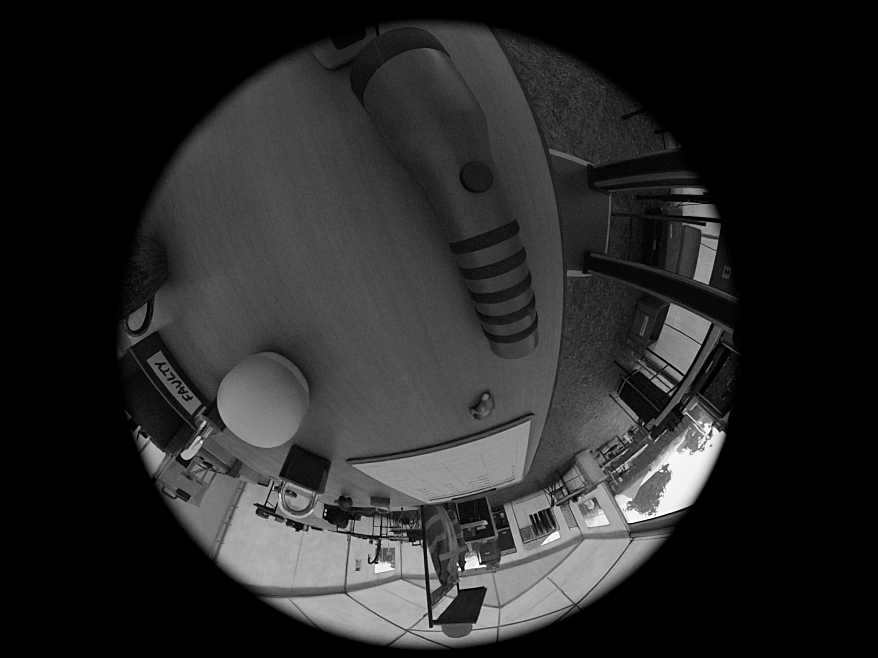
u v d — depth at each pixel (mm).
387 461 170
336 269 80
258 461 202
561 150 502
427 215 72
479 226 50
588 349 1132
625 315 1013
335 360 105
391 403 127
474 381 123
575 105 343
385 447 160
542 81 298
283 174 52
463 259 63
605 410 1805
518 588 1820
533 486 3549
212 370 101
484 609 1468
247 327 87
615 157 461
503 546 3007
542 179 63
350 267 80
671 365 840
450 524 1182
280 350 98
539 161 58
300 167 53
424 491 244
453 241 60
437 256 82
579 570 1206
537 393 139
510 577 2188
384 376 114
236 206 53
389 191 65
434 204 54
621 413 2094
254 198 54
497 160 60
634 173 217
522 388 133
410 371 113
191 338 83
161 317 67
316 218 66
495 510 4086
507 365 118
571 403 1482
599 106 301
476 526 1502
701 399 410
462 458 178
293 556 1248
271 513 1237
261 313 85
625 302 943
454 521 1400
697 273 505
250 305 81
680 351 802
